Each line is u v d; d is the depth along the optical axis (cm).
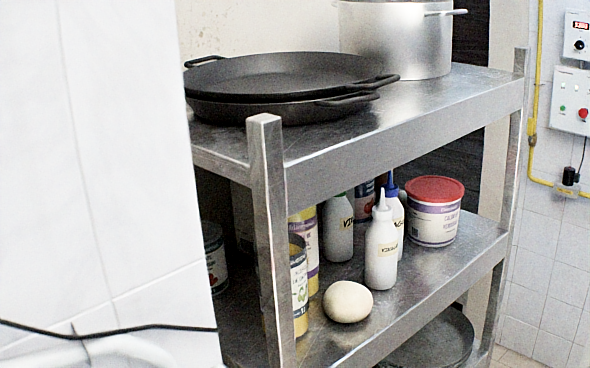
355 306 90.1
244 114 75.7
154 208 48.8
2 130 36.9
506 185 115.9
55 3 37.2
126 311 49.3
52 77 38.7
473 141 247.0
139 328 49.3
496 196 236.2
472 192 256.1
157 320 52.2
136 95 44.5
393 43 98.8
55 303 43.7
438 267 107.0
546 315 241.3
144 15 42.9
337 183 70.8
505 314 260.3
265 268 67.7
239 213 112.1
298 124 77.3
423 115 80.9
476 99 91.6
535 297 243.7
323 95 75.0
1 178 37.7
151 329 51.9
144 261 49.5
